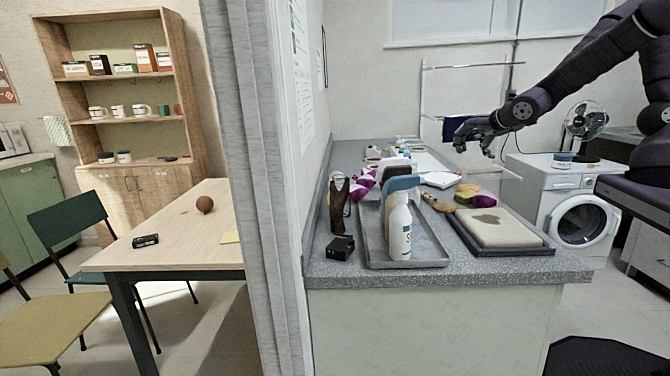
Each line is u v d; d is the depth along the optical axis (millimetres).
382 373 831
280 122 560
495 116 844
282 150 578
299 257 694
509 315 745
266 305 696
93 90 2359
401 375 831
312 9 1339
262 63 522
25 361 1076
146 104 2374
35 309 1340
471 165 2394
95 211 1757
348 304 757
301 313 707
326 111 2062
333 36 2171
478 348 785
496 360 796
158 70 2284
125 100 2372
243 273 1156
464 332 770
